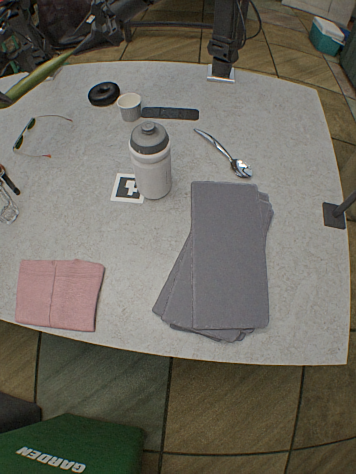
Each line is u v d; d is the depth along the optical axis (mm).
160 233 593
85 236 591
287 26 2141
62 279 547
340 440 1025
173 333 533
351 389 1109
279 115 708
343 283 562
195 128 682
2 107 412
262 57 1845
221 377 1154
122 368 1162
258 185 631
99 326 535
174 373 1160
